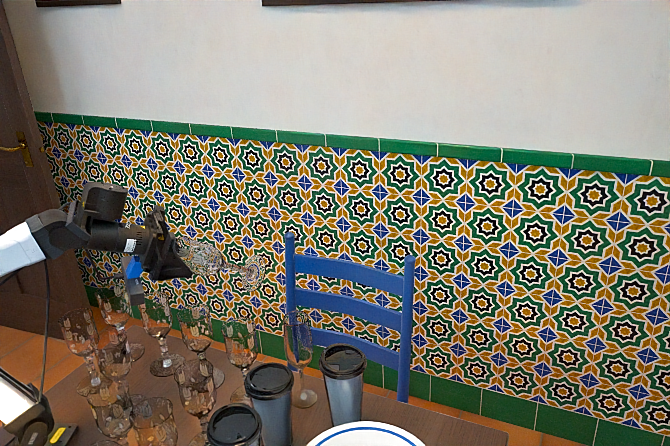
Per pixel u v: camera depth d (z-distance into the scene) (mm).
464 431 1081
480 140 1677
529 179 1649
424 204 1838
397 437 1001
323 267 1517
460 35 1578
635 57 1411
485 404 2066
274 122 1980
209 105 2077
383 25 1663
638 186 1524
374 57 1717
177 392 1230
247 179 2130
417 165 1792
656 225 1545
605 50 1434
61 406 1209
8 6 2333
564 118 1546
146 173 2364
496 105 1613
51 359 2563
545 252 1721
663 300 1621
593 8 1407
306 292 1559
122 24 2102
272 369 1038
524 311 1837
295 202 2073
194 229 2374
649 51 1392
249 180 2128
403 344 1431
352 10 1686
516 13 1490
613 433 1875
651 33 1375
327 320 2249
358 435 1012
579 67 1477
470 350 1998
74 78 2335
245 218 2218
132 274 1047
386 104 1763
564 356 1840
